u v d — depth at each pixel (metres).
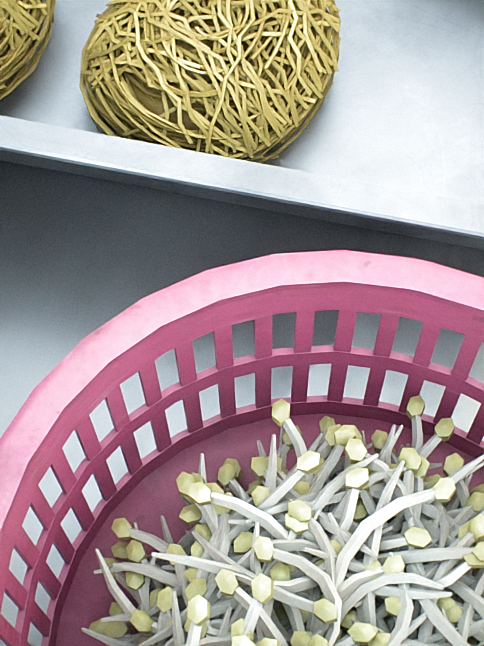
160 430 0.445
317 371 0.478
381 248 0.496
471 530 0.405
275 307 0.417
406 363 0.438
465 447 0.462
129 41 0.491
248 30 0.487
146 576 0.423
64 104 0.515
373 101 0.517
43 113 0.513
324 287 0.411
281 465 0.429
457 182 0.505
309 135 0.511
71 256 0.493
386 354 0.437
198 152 0.452
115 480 0.463
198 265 0.492
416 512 0.416
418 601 0.402
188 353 0.421
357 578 0.401
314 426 0.466
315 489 0.422
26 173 0.505
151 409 0.432
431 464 0.434
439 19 0.531
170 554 0.404
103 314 0.485
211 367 0.436
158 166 0.449
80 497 0.429
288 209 0.489
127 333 0.401
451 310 0.411
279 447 0.447
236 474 0.439
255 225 0.499
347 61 0.524
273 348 0.481
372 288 0.410
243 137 0.486
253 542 0.407
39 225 0.497
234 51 0.484
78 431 0.408
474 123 0.514
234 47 0.487
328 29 0.501
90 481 0.462
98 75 0.499
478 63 0.524
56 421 0.392
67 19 0.529
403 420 0.464
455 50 0.526
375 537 0.407
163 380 0.476
